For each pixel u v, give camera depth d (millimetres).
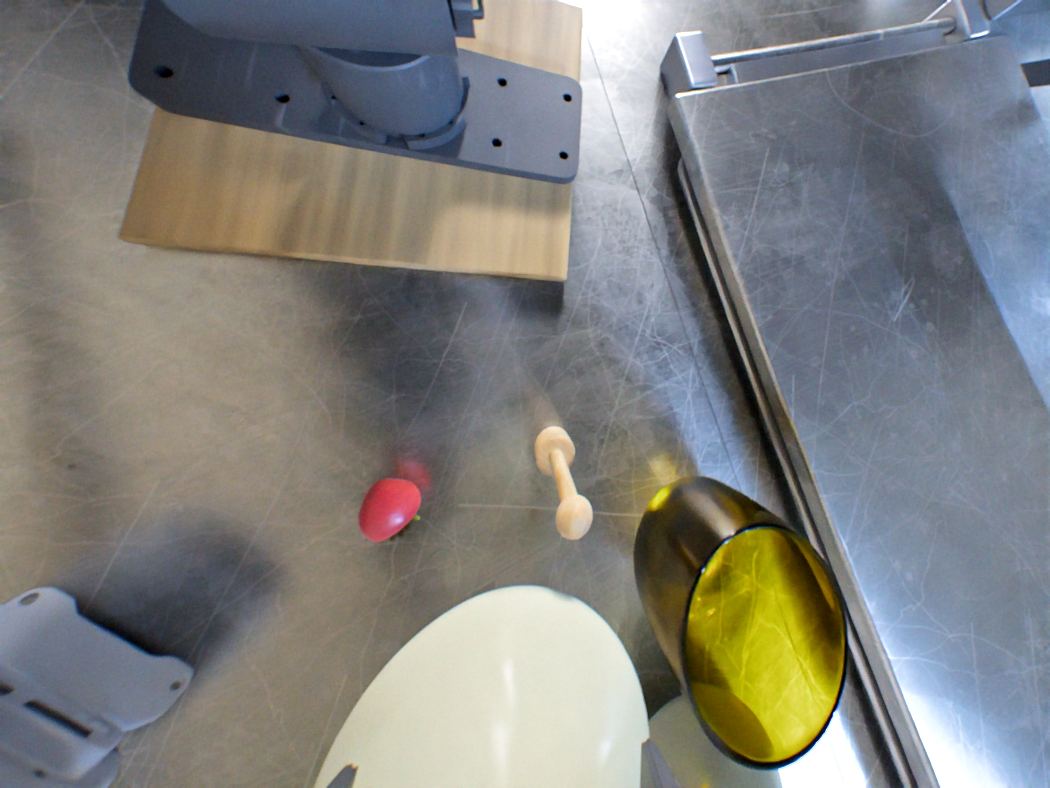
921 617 243
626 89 290
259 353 203
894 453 259
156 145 199
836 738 251
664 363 261
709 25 322
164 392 193
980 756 238
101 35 211
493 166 232
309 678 190
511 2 264
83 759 140
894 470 257
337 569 198
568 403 239
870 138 303
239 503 193
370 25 124
